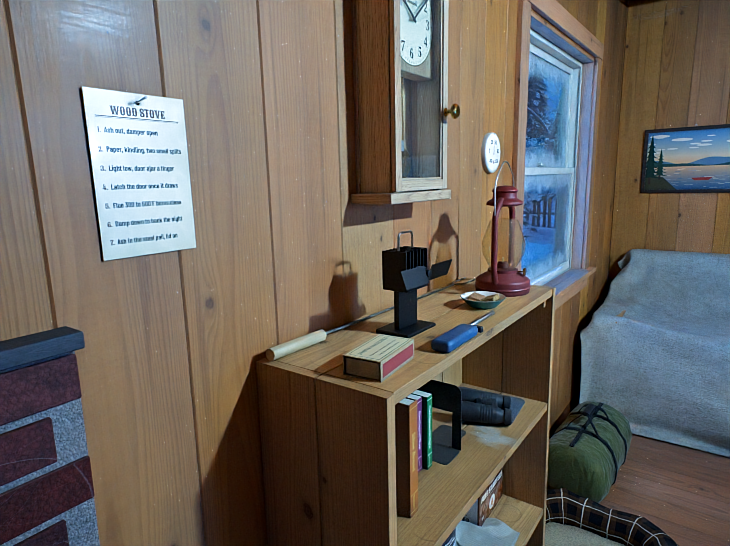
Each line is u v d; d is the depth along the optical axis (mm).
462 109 1463
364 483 776
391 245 1219
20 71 566
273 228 897
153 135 695
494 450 1208
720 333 2621
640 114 3267
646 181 3302
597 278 3248
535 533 1543
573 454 2151
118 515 709
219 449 844
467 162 1523
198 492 817
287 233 927
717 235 3133
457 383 1576
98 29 629
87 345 652
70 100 610
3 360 537
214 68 769
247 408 886
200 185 767
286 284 937
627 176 3367
